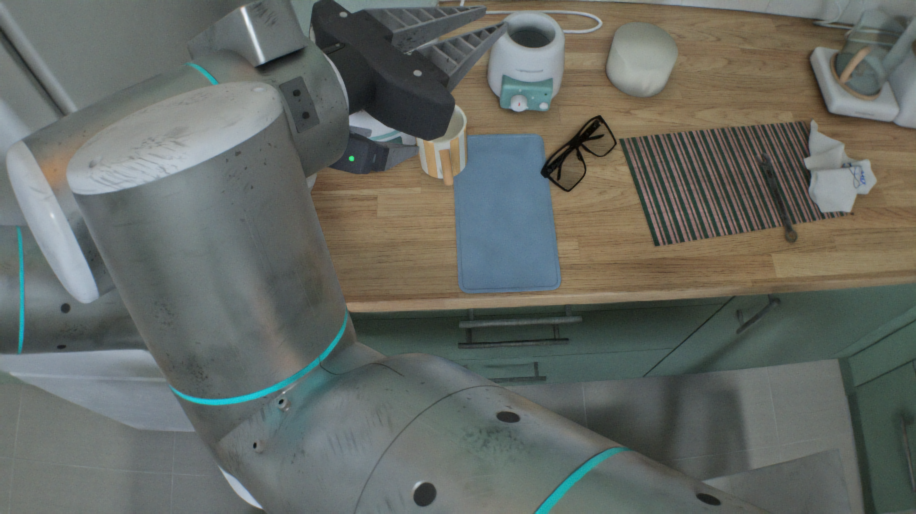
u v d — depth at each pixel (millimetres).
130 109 291
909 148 1029
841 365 1750
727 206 962
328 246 931
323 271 277
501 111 1039
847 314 1219
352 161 682
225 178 221
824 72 1046
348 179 981
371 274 912
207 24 790
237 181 225
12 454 1624
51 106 449
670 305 1080
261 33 325
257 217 236
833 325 1289
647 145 1011
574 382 1604
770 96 1068
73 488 1594
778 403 1720
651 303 1065
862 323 1299
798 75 1095
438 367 236
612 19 1140
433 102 403
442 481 182
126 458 1643
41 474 1604
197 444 1670
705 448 1670
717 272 915
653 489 167
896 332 1396
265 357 256
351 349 296
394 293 900
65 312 414
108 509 1574
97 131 278
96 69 503
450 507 175
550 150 1006
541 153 1001
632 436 1690
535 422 201
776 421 1697
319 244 276
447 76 428
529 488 172
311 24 447
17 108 386
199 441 1674
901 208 969
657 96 1059
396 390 218
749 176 988
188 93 268
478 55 478
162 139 211
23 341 399
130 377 1076
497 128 1024
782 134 1028
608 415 1717
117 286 245
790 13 1161
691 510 157
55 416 1685
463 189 971
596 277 911
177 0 681
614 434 1694
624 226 947
